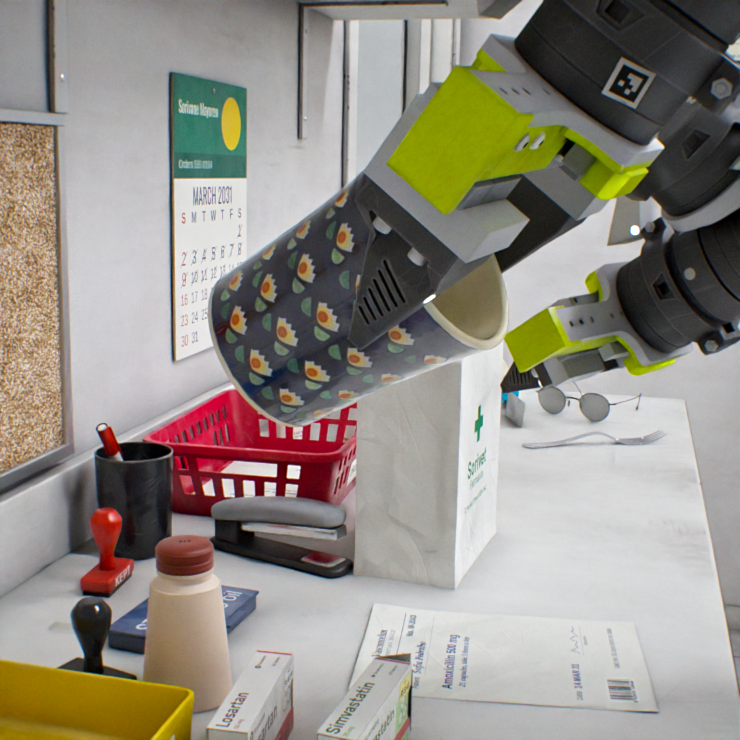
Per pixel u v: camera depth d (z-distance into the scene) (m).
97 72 1.017
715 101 0.323
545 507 1.156
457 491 0.908
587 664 0.780
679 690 0.743
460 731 0.685
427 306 0.352
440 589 0.922
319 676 0.757
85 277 1.022
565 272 2.962
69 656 0.777
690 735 0.682
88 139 1.010
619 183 0.337
